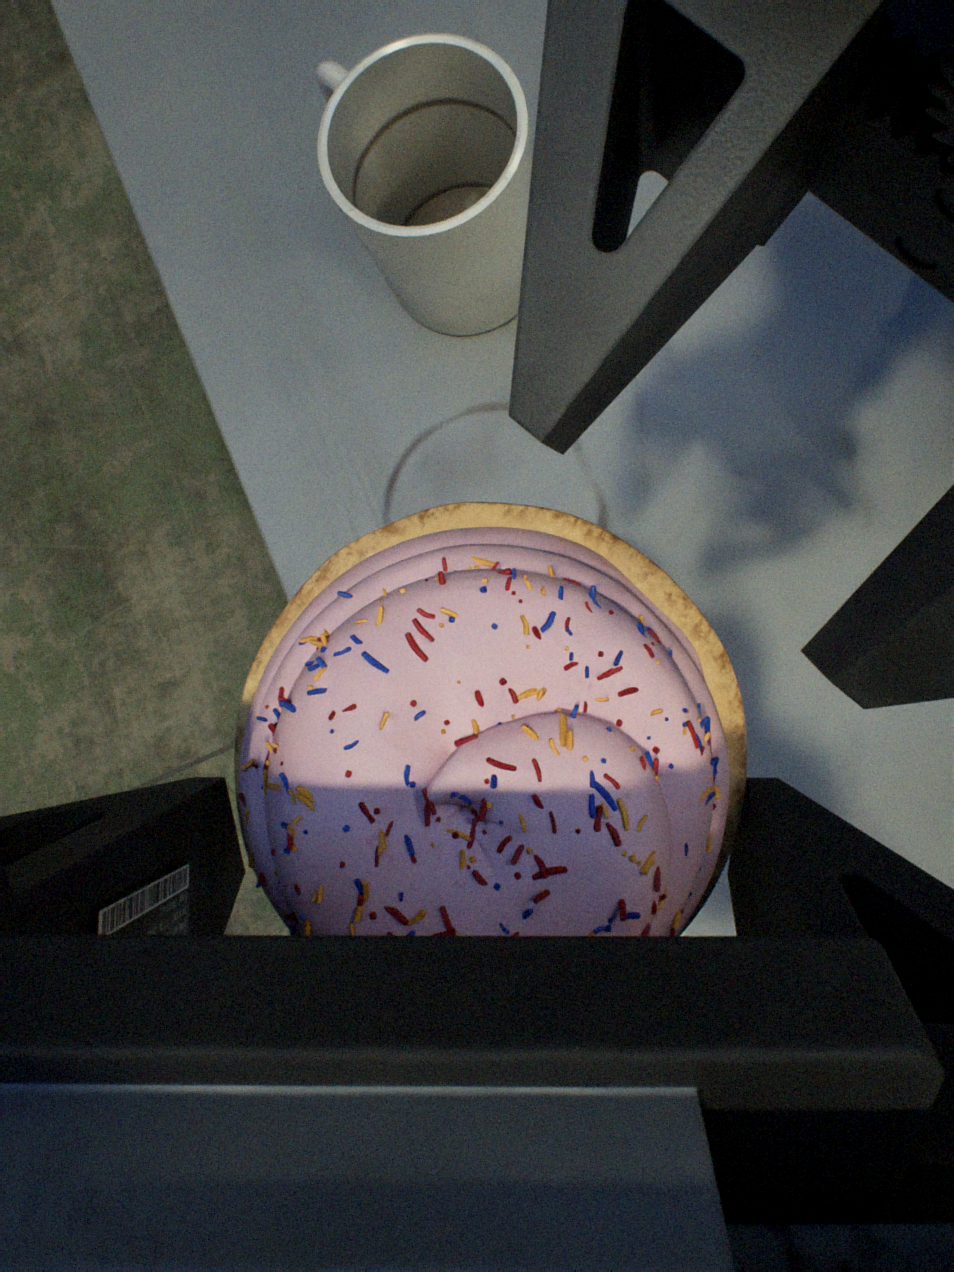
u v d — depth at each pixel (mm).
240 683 1179
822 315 362
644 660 78
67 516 1249
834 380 358
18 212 1315
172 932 81
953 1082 62
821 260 364
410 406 389
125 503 1235
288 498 395
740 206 73
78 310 1280
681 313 88
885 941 82
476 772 72
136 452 1240
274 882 81
